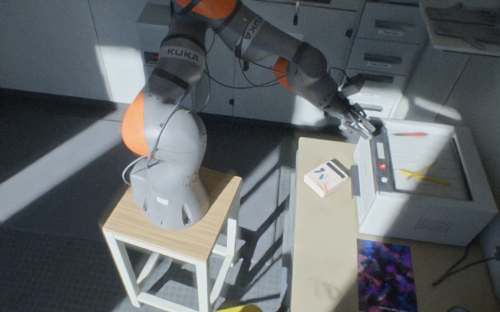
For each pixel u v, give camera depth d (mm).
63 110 2775
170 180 1254
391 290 1259
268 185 2443
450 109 1756
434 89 1954
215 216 1439
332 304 1220
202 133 1171
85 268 2040
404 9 2002
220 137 2683
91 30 2311
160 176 1268
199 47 1180
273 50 1189
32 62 2541
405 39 2122
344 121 1261
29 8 2251
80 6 2204
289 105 2554
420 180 1310
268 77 2411
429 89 2015
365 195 1358
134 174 1356
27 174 2398
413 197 1225
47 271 2019
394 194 1228
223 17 1163
